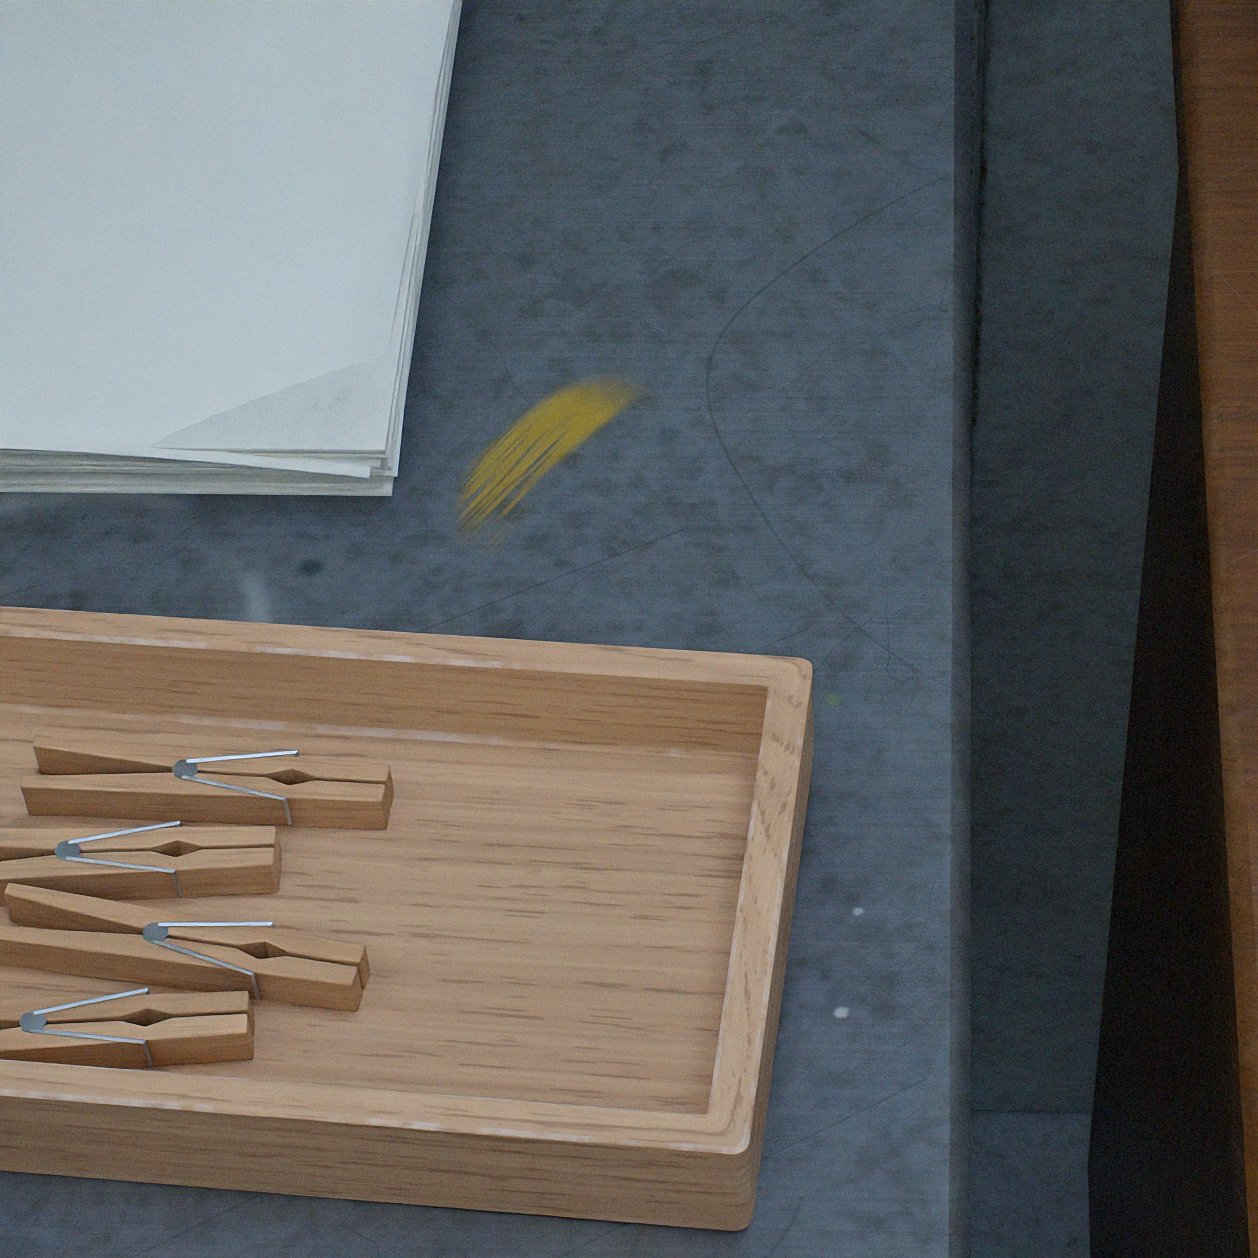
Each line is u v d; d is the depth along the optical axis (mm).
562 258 851
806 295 839
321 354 812
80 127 861
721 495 799
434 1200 679
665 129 879
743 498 798
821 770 747
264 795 729
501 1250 676
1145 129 1203
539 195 865
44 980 715
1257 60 886
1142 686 1326
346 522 799
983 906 1554
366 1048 701
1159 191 1225
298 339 814
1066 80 1188
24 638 743
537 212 862
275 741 752
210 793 731
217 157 852
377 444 793
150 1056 697
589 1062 696
